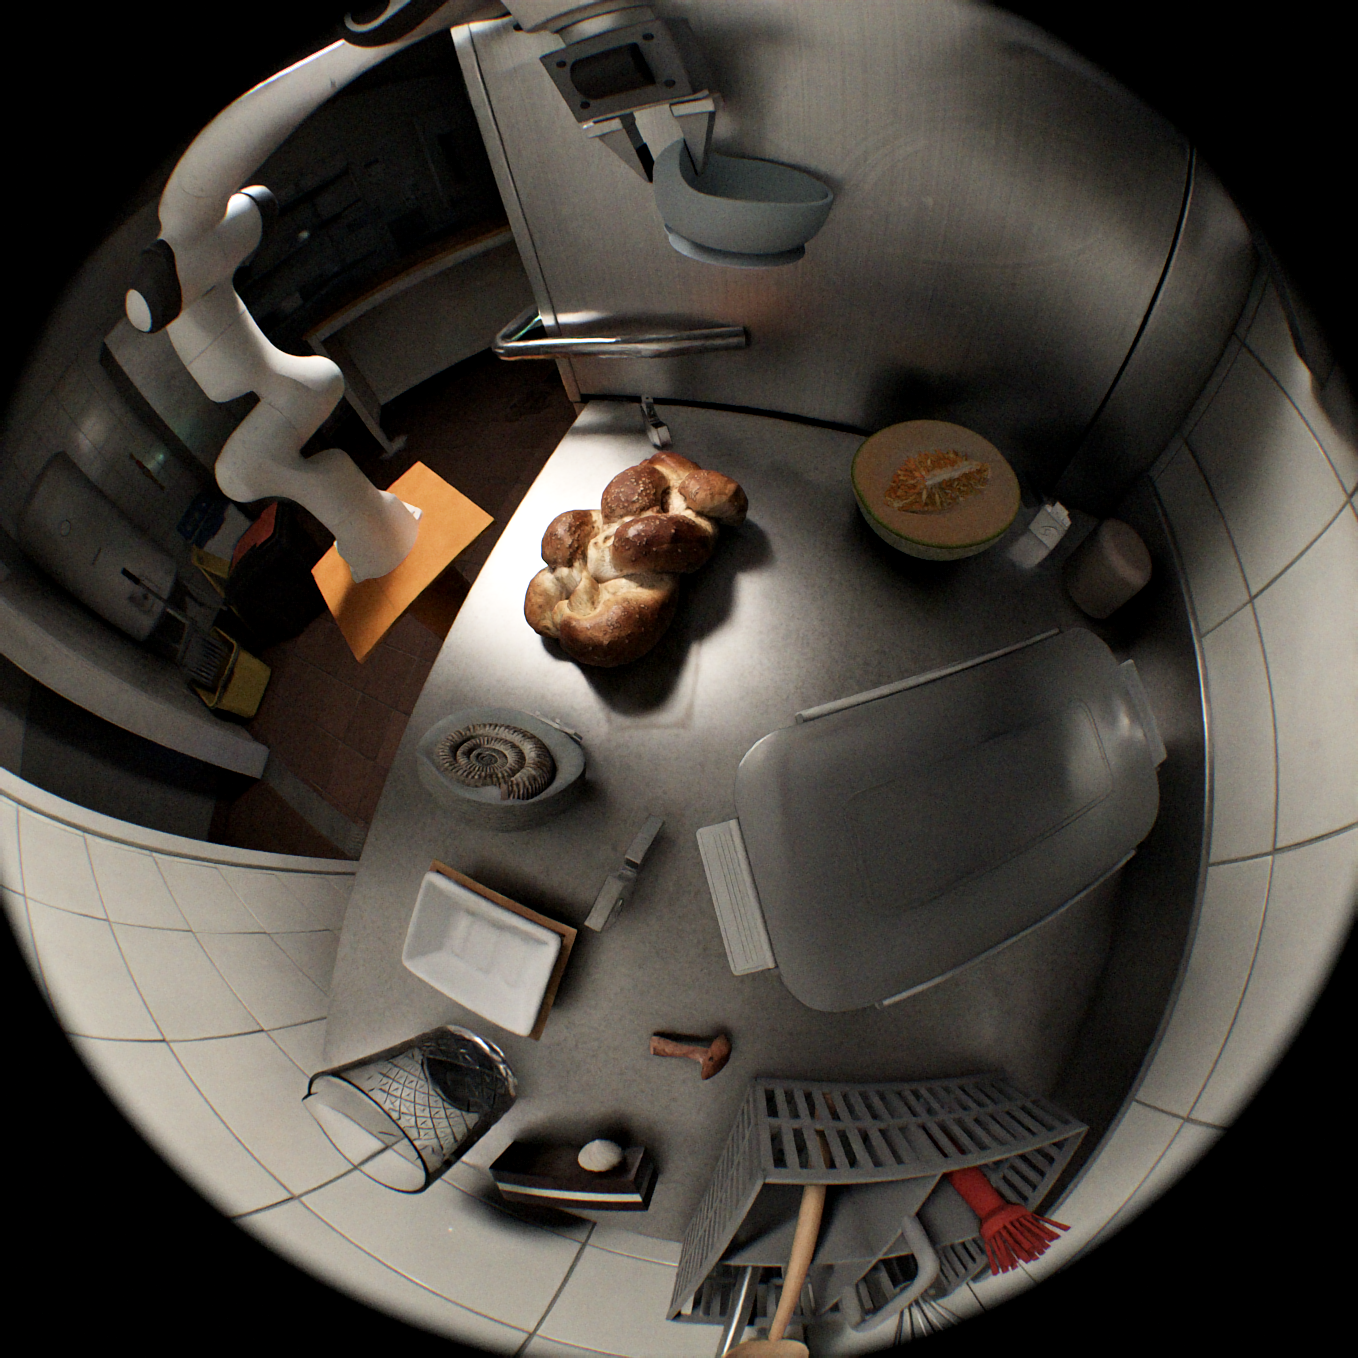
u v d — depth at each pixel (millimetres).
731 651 362
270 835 1220
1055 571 359
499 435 1901
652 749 337
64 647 374
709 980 264
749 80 128
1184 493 232
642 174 186
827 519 405
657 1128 211
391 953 281
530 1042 249
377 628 651
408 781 344
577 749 301
